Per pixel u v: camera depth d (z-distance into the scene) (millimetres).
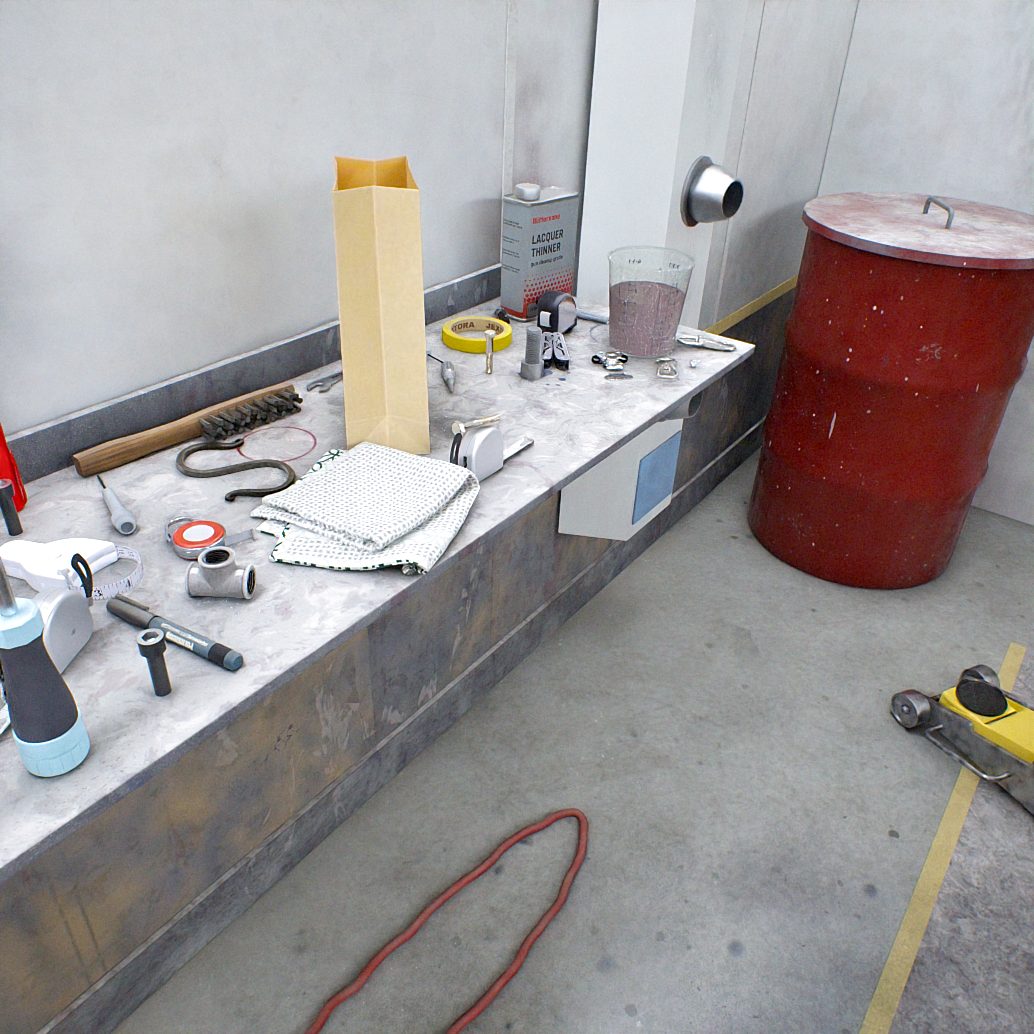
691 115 1478
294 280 1099
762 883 1546
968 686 1850
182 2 864
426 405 930
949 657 2082
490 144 1314
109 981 1249
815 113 2348
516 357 1206
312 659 687
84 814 552
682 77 1421
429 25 1135
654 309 1176
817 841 1625
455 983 1373
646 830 1631
